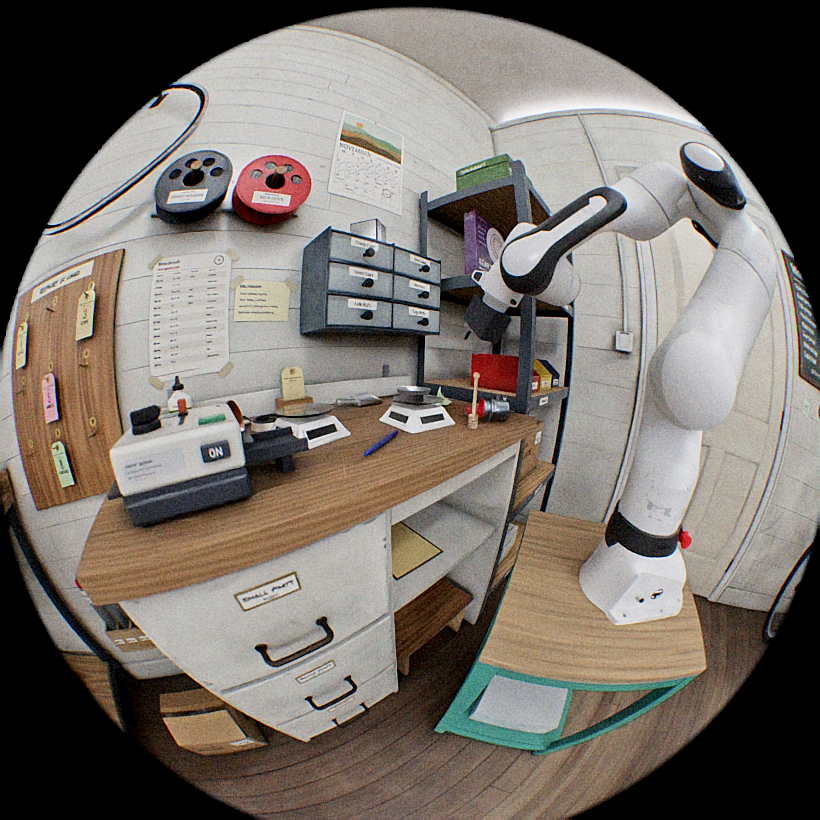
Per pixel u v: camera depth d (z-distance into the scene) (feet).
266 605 0.741
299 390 1.972
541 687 1.348
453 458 1.264
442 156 2.494
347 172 1.785
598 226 0.731
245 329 1.725
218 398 1.652
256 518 0.695
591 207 0.700
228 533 0.602
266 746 0.844
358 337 2.504
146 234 0.805
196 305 1.368
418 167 2.319
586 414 3.683
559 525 1.556
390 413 1.784
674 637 0.471
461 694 0.901
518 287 1.133
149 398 1.258
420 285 2.208
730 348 0.335
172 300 1.207
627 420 3.167
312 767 0.757
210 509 0.692
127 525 0.470
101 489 0.925
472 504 2.631
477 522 2.536
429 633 2.198
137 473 0.466
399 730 1.429
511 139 2.852
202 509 0.649
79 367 0.669
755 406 1.279
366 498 0.925
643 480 0.775
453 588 2.828
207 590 0.569
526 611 0.940
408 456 1.235
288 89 0.741
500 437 1.598
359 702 1.380
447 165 2.611
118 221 0.511
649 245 2.122
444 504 2.875
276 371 2.008
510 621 0.900
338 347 2.377
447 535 2.347
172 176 0.585
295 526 0.737
